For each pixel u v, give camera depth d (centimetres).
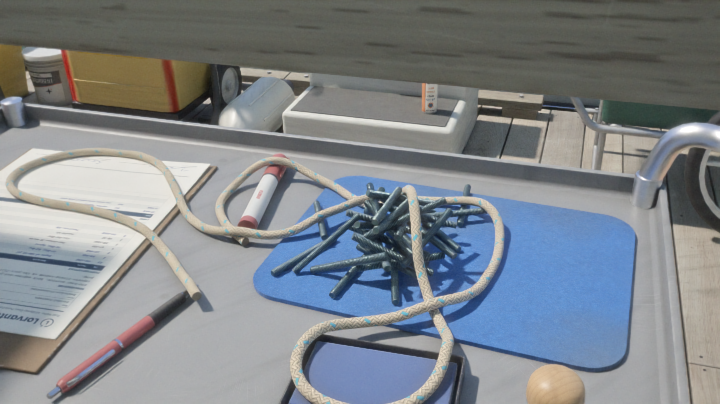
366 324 51.9
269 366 50.2
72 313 55.0
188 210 67.4
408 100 259.1
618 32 10.3
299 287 57.4
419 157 74.4
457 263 59.8
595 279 57.5
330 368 47.9
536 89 11.1
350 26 11.5
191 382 49.0
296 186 72.6
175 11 12.3
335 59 11.8
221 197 69.4
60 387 47.9
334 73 12.1
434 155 73.7
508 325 52.9
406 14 11.1
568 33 10.5
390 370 47.7
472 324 53.0
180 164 76.2
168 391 48.3
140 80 268.5
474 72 11.2
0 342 52.5
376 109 252.5
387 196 59.7
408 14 11.1
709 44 10.0
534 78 11.0
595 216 65.8
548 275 58.1
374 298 56.0
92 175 74.5
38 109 86.9
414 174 74.3
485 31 10.9
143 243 63.5
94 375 49.8
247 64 12.5
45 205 68.8
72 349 52.1
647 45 10.3
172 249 63.2
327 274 58.8
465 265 59.5
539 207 67.3
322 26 11.6
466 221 65.5
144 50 12.9
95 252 62.1
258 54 12.2
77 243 63.4
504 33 10.8
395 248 60.9
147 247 63.3
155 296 57.4
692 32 10.0
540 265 59.3
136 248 62.6
